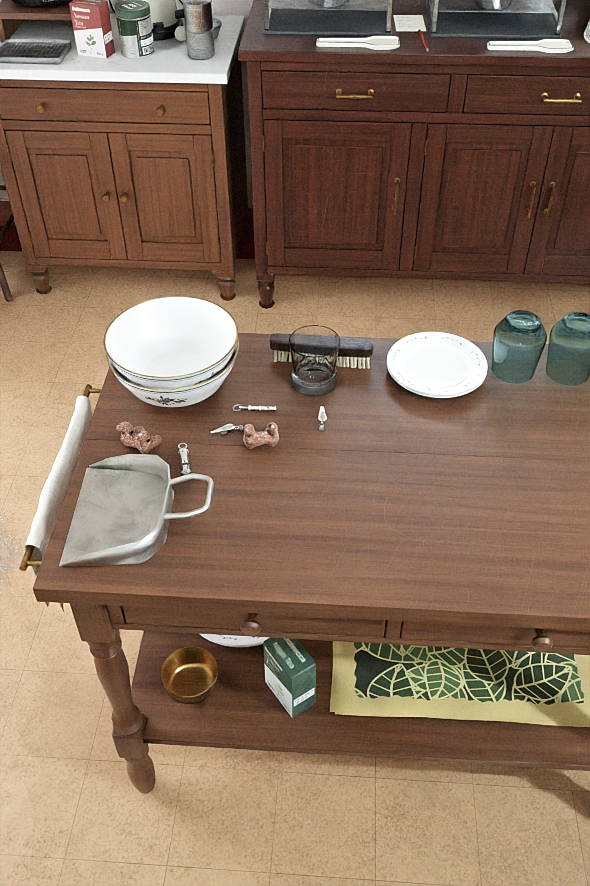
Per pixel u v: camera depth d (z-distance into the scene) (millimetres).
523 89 2430
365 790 1808
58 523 1336
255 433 1428
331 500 1366
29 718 1929
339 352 1577
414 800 1792
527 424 1487
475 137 2535
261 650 1772
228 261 2934
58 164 2732
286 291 3099
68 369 2796
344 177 2654
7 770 1844
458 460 1427
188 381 1430
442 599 1231
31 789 1815
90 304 3051
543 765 1601
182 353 1576
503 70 2398
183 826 1758
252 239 3350
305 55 2387
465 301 3048
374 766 1844
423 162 2601
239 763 1851
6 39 2656
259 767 1845
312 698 1664
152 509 1354
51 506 1464
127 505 1360
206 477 1325
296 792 1806
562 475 1401
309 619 1321
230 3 2810
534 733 1640
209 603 1244
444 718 1661
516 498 1366
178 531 1323
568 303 3035
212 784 1819
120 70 2500
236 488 1386
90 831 1752
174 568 1273
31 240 2924
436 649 1766
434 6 2400
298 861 1708
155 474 1408
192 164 2708
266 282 2937
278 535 1316
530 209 2644
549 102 2450
